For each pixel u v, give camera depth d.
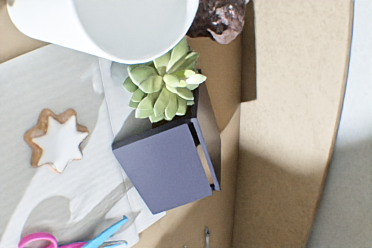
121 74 0.253
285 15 0.335
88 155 0.285
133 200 0.349
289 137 0.402
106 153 0.299
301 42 0.335
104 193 0.314
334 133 0.355
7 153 0.224
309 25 0.319
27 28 0.178
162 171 0.326
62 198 0.278
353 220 0.403
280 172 0.436
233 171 0.494
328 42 0.310
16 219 0.246
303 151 0.394
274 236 0.496
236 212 0.544
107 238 0.339
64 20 0.125
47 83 0.232
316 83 0.343
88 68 0.254
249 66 0.404
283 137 0.409
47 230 0.275
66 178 0.275
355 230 0.405
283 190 0.445
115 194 0.326
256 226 0.520
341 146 0.380
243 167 0.487
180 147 0.310
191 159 0.324
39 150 0.237
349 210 0.403
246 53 0.398
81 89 0.256
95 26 0.143
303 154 0.395
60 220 0.283
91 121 0.275
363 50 0.309
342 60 0.307
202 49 0.349
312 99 0.355
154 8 0.164
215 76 0.382
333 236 0.441
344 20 0.285
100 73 0.265
